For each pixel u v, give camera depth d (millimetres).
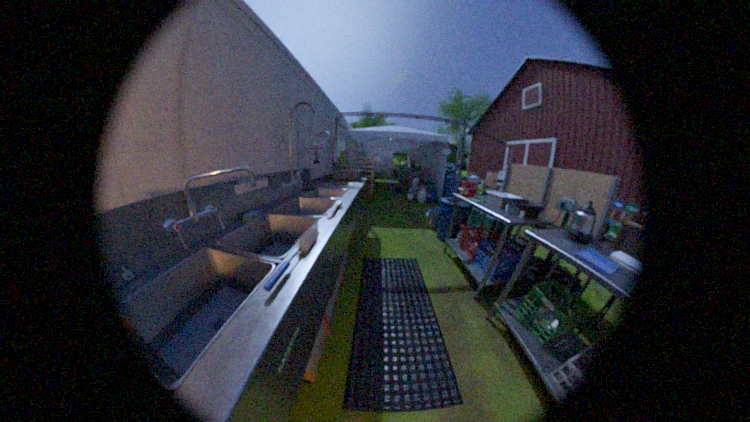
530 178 1147
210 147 573
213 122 560
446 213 2085
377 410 438
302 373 303
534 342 502
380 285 1393
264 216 843
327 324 816
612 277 207
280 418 154
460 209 1927
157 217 295
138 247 216
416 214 3482
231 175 748
